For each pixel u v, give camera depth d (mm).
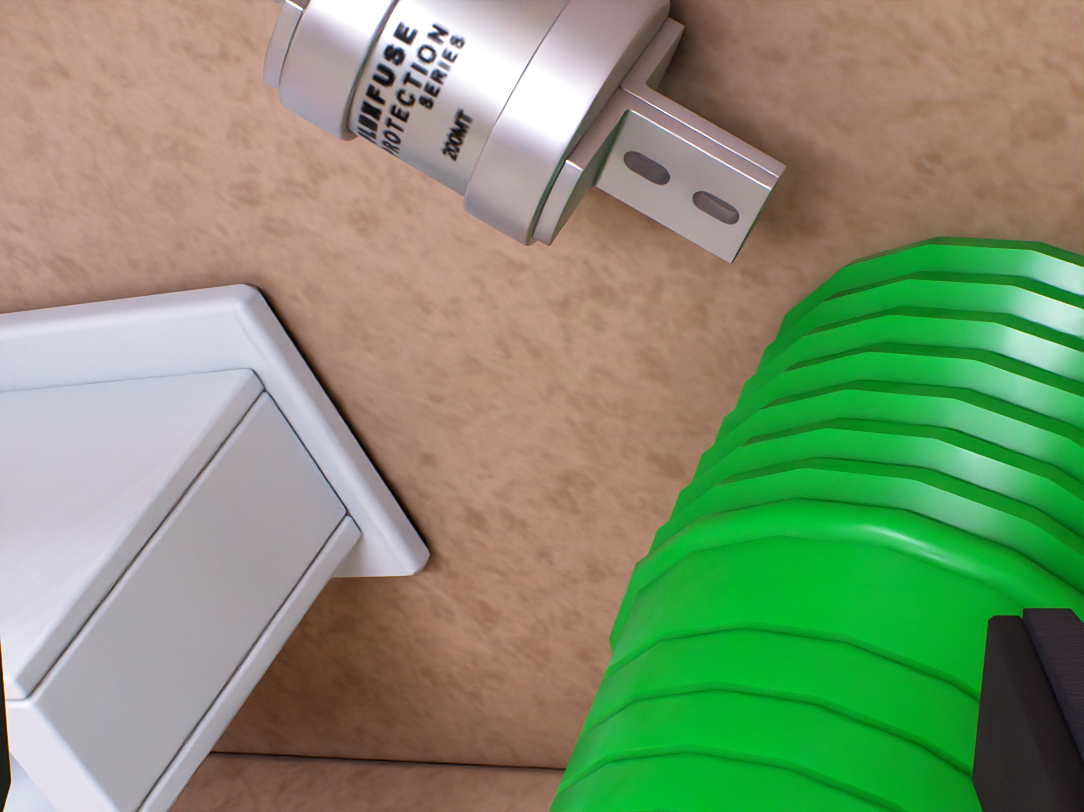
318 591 340
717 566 249
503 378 322
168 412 333
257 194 319
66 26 313
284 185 315
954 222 271
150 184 327
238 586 328
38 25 315
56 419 347
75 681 306
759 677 235
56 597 309
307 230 319
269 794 402
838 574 240
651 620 252
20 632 306
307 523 339
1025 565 238
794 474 251
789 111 271
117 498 321
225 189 321
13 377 360
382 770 393
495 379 323
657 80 270
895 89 262
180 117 315
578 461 326
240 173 317
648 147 259
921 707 230
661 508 325
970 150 263
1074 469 248
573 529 337
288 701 399
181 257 334
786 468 252
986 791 147
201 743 322
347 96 255
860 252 280
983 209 268
